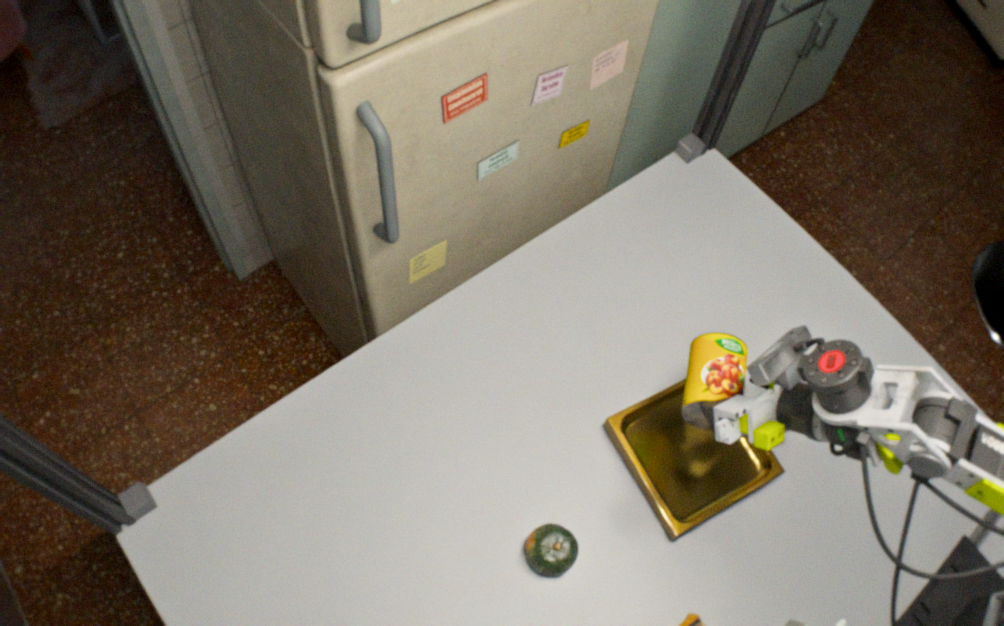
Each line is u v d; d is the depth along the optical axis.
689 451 1.060
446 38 0.871
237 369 1.927
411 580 0.964
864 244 2.266
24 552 1.628
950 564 0.972
